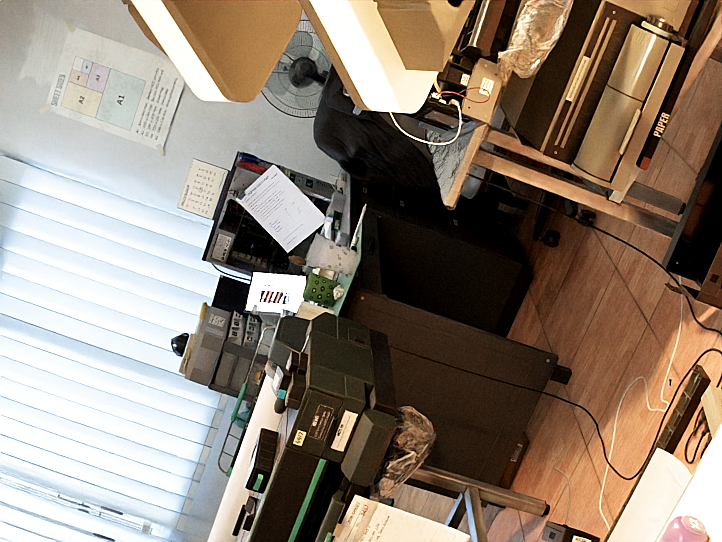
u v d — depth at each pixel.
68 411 5.493
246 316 4.059
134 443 5.541
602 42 2.253
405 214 4.062
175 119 5.009
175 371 5.417
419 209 4.183
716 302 2.270
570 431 3.187
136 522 5.864
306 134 5.040
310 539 2.609
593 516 2.813
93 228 5.136
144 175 5.106
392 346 3.079
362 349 2.751
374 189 4.207
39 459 5.605
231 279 4.298
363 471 2.458
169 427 5.529
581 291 3.496
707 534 0.680
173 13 0.134
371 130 3.942
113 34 4.858
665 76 2.196
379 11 0.125
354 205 3.859
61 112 4.986
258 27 0.148
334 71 3.941
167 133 5.027
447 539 2.545
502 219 4.706
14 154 5.061
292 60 4.628
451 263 4.029
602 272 3.362
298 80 4.615
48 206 5.087
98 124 5.010
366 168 4.053
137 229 5.117
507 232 4.340
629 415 2.810
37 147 5.050
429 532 2.540
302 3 0.123
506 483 3.536
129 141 5.045
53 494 5.800
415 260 4.024
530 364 3.322
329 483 2.561
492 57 2.124
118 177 5.109
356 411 2.465
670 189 3.026
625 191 2.541
